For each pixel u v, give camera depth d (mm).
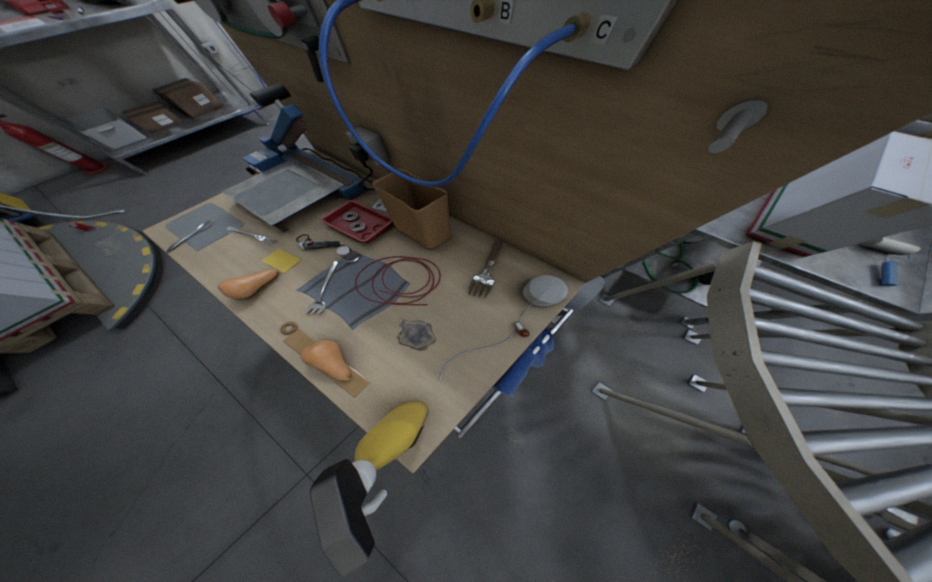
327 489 187
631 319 1344
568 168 317
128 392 1201
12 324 1112
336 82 435
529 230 493
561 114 264
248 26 433
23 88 1643
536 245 527
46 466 1061
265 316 518
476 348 479
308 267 576
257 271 573
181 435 1110
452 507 977
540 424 1110
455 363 466
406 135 453
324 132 644
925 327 639
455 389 444
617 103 227
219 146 2173
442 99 336
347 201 640
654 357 1245
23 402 1186
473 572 890
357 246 604
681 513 958
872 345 614
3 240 1298
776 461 517
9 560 922
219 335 1334
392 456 270
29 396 1199
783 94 169
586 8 176
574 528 942
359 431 1107
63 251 1515
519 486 1006
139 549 932
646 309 1371
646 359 1241
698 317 1344
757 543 855
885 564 403
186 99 1960
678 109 206
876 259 739
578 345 1280
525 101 274
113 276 1445
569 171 320
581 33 183
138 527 962
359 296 537
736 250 756
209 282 560
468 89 301
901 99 146
